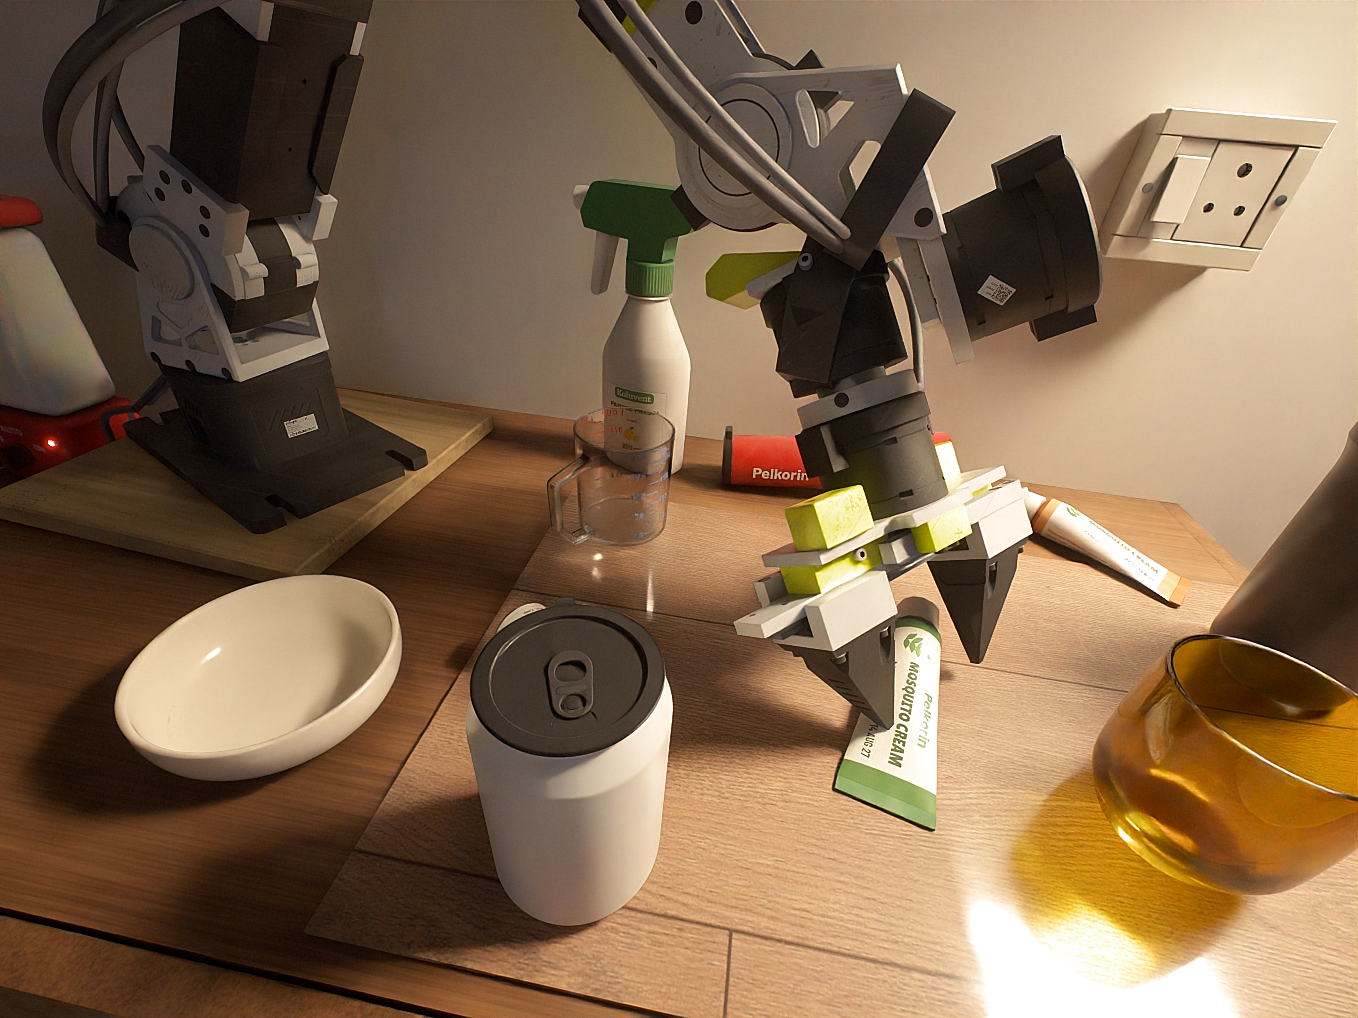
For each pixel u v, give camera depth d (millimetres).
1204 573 442
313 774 261
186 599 343
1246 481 509
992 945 223
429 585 368
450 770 264
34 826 235
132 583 350
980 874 244
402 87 445
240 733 266
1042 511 451
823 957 215
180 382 389
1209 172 374
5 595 335
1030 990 212
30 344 481
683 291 495
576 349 539
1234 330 447
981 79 390
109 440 491
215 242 325
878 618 256
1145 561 425
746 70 219
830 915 227
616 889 205
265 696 283
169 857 229
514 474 485
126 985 198
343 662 303
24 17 459
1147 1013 209
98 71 214
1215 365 462
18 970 200
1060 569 427
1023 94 390
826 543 241
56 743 264
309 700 283
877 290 267
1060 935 227
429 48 428
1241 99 375
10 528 383
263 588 305
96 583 348
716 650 337
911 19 379
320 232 381
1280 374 459
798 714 304
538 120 443
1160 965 221
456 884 226
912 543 269
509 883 206
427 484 463
